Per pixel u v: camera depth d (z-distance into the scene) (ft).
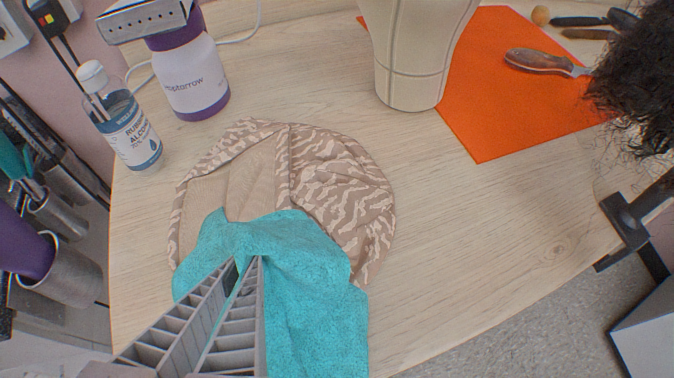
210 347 0.320
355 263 0.922
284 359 0.682
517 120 1.261
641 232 0.933
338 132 1.237
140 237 1.005
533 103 1.328
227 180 1.105
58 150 1.565
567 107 1.325
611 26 1.996
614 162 1.157
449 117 1.262
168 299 0.891
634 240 0.918
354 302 0.815
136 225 1.031
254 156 1.050
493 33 1.683
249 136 1.089
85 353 1.578
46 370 1.663
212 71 1.163
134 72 1.566
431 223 1.019
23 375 1.623
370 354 0.810
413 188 1.092
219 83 1.235
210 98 1.231
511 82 1.410
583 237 0.969
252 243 0.583
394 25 0.908
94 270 1.422
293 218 0.872
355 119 1.274
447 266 0.939
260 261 0.569
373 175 1.074
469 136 1.205
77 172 1.590
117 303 0.876
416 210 1.046
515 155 1.171
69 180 1.550
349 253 0.869
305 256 0.630
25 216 1.277
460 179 1.110
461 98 1.329
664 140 0.497
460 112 1.279
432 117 1.280
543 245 0.961
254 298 0.444
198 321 0.393
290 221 0.810
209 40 1.111
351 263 0.905
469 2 0.751
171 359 0.305
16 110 1.150
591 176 1.114
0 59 1.157
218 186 1.098
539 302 3.580
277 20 1.731
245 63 1.522
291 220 0.818
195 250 0.698
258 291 0.455
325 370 0.755
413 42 0.962
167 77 1.075
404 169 1.136
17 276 1.076
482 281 0.908
